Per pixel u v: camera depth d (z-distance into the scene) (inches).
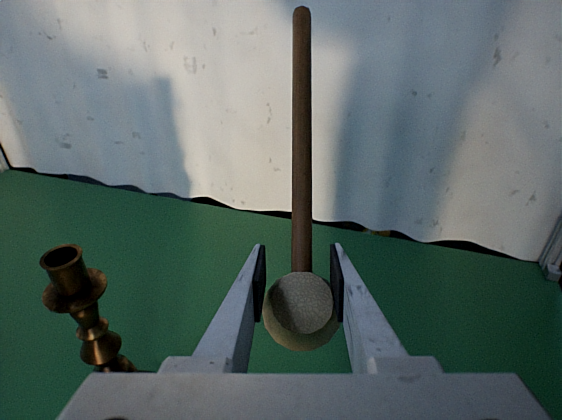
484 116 21.52
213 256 25.41
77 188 32.88
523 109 20.94
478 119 21.61
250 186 28.69
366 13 20.63
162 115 27.89
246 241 26.69
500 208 24.14
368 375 2.55
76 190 32.61
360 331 3.88
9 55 29.23
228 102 25.33
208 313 21.42
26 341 19.93
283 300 5.70
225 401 2.36
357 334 4.02
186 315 21.32
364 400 2.34
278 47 22.97
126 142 30.72
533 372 18.21
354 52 21.78
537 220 23.20
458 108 21.16
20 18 27.64
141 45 25.62
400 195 25.96
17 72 29.93
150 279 23.68
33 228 28.15
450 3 19.21
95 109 29.55
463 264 24.54
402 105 22.46
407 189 25.54
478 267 24.30
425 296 22.32
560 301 21.87
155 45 24.91
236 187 28.93
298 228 6.68
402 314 21.23
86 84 28.48
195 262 24.94
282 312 5.64
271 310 5.75
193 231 27.69
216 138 27.66
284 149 26.74
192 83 26.36
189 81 26.33
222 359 3.32
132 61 26.31
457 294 22.42
